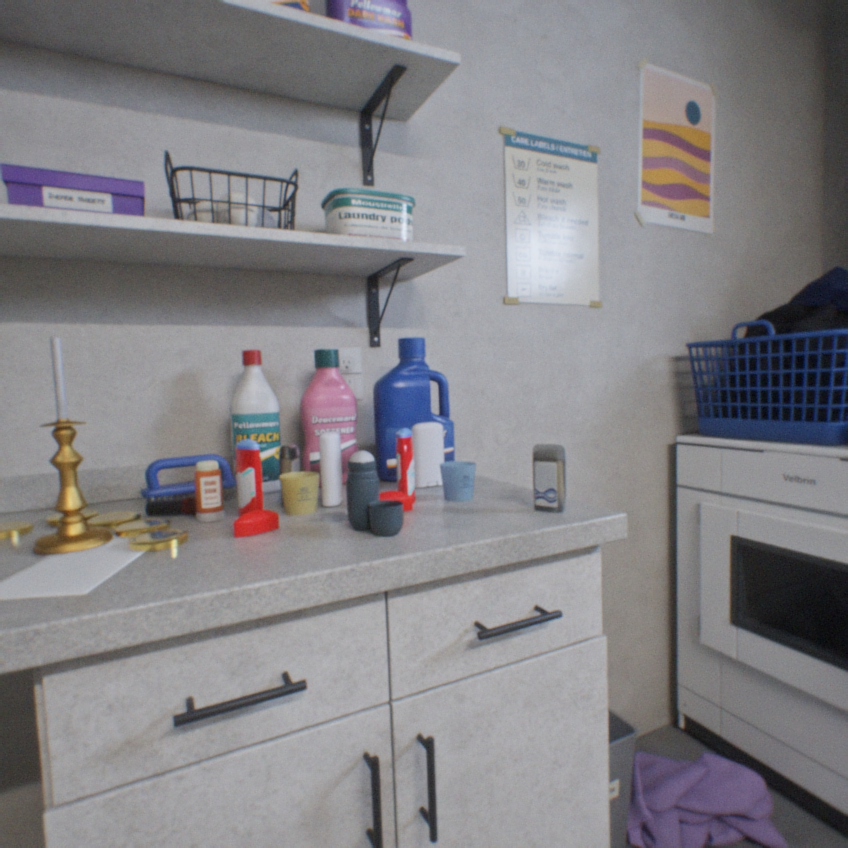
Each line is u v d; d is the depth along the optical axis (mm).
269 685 588
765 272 1811
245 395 980
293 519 801
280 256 979
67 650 475
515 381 1381
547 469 786
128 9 830
